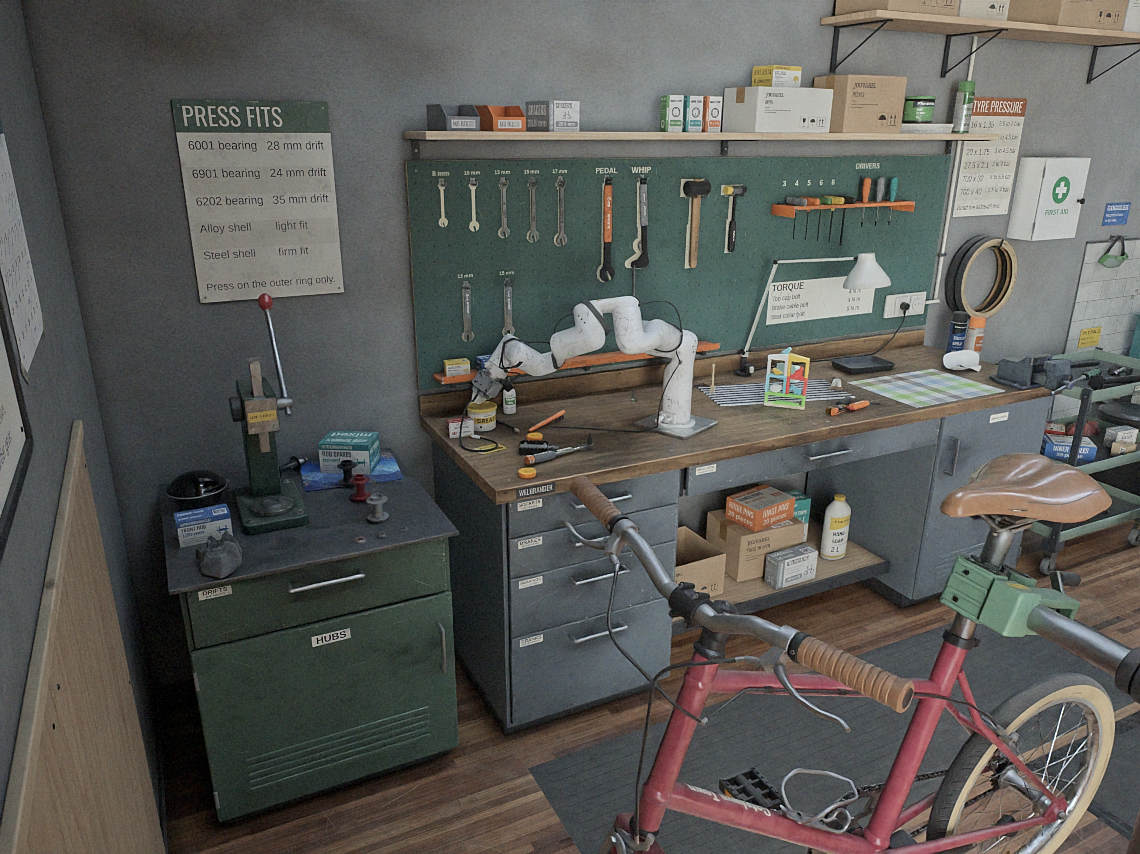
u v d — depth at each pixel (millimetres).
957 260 3782
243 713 2175
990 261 3951
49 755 948
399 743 2421
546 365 2622
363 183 2580
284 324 2604
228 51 2314
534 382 3026
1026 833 2322
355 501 2453
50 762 947
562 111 2579
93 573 1607
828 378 3339
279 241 2518
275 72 2381
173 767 2541
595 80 2811
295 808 2391
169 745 2631
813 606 3422
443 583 2327
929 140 3551
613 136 2643
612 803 2411
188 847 2260
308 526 2298
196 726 2715
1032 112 3773
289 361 2645
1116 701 2857
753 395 3104
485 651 2696
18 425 1102
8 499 955
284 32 2360
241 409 2219
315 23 2388
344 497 2479
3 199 1310
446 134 2410
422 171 2625
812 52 3158
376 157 2574
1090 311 4409
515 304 2905
